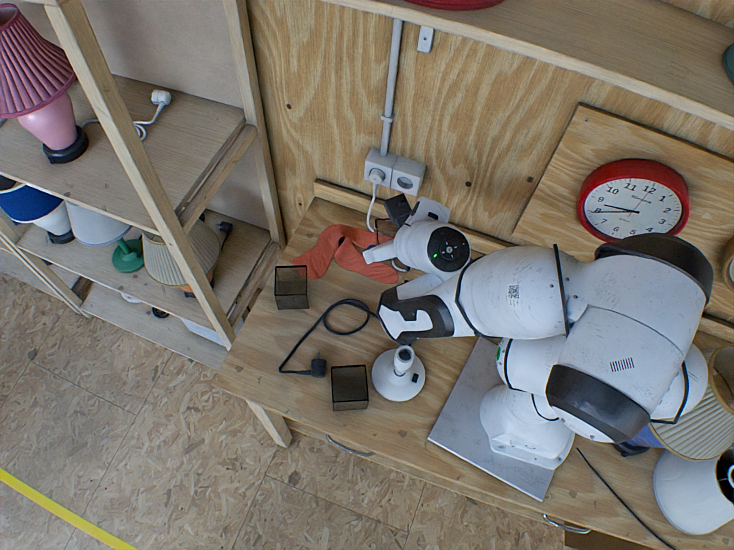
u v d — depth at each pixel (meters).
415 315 0.672
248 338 1.116
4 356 1.924
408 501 1.754
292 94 1.066
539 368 0.691
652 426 0.811
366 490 1.767
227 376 1.068
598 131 0.843
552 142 0.919
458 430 1.025
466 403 1.056
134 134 0.720
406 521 1.718
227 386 1.057
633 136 0.821
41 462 1.723
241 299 1.471
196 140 1.070
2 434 1.760
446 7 0.552
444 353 1.125
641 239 0.443
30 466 1.711
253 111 1.086
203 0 0.896
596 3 0.596
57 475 1.706
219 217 1.597
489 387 1.076
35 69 0.808
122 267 1.465
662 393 0.408
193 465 1.772
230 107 1.129
